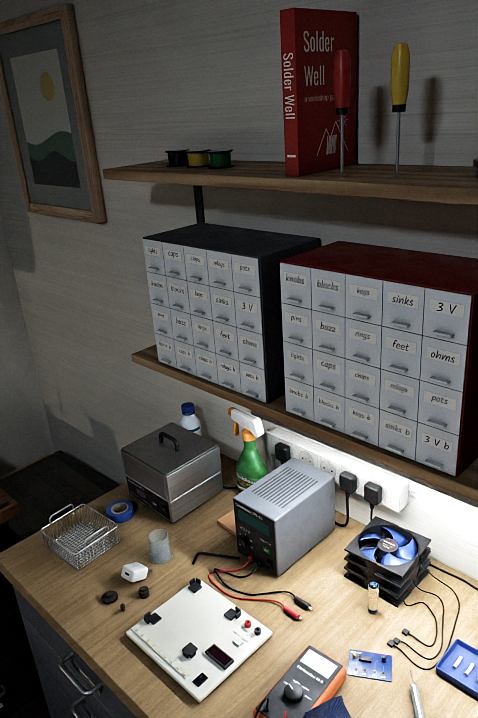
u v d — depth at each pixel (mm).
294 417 1086
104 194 1609
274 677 986
